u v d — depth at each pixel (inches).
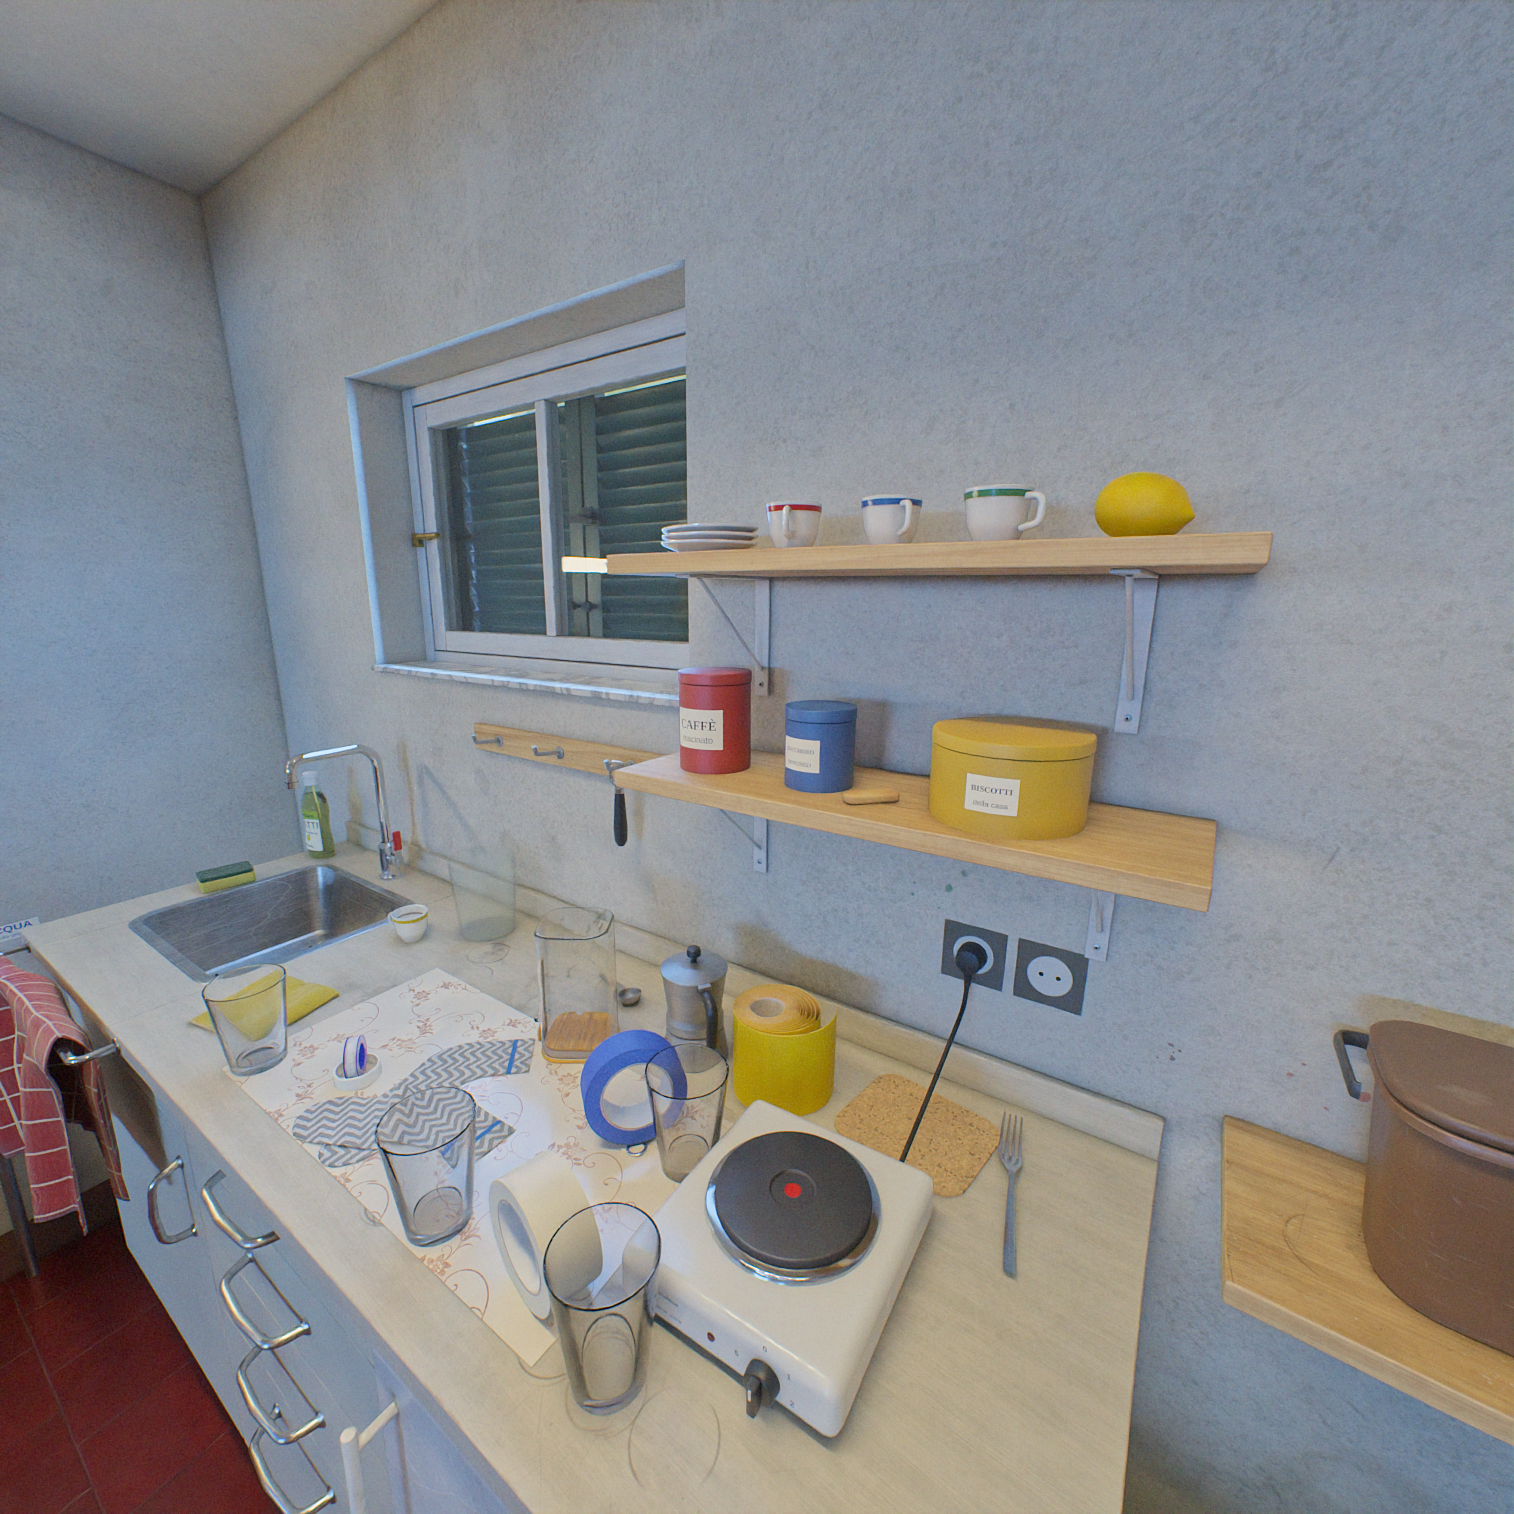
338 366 54.94
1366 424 22.44
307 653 67.17
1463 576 21.88
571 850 49.53
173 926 53.60
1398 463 22.20
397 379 55.34
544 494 51.15
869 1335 20.90
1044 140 25.87
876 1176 26.16
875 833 26.56
